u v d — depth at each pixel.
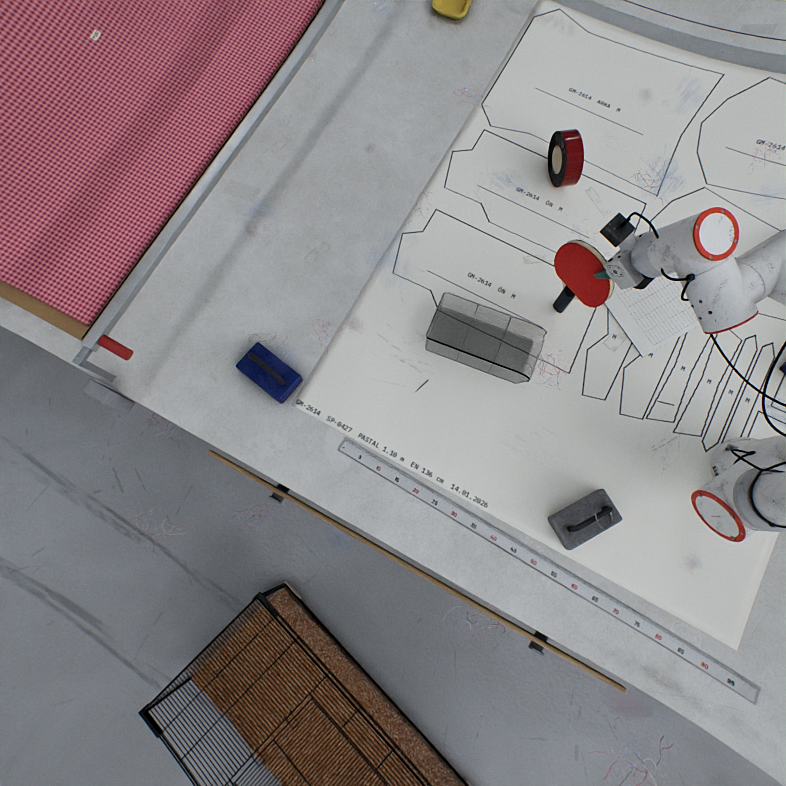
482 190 1.369
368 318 1.288
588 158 1.391
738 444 1.162
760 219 1.346
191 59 1.457
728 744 1.079
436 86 1.445
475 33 1.485
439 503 1.184
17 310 1.296
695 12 1.483
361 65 1.462
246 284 1.310
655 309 1.287
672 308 1.287
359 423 1.228
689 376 1.252
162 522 2.018
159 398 1.243
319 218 1.352
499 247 1.331
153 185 1.367
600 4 1.500
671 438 1.218
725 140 1.399
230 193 1.370
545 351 1.267
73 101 1.422
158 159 1.385
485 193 1.367
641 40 1.472
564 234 1.339
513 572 1.151
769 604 1.136
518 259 1.324
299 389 1.248
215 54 1.461
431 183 1.374
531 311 1.291
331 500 1.187
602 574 1.149
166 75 1.445
